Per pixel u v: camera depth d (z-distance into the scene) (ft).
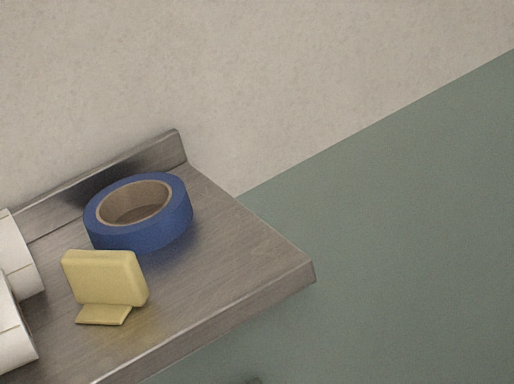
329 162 4.094
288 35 3.829
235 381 4.241
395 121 4.172
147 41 3.592
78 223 3.615
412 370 4.662
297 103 3.941
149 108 3.677
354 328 4.431
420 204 4.370
